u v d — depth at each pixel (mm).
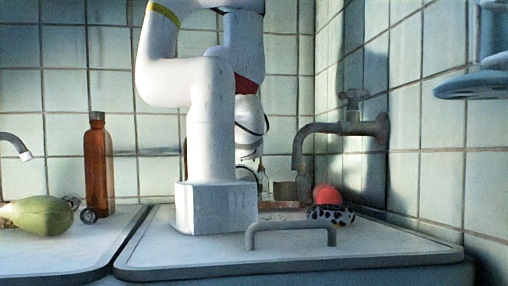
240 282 458
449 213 593
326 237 614
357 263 484
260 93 1147
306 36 1157
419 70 657
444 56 594
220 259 487
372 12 811
